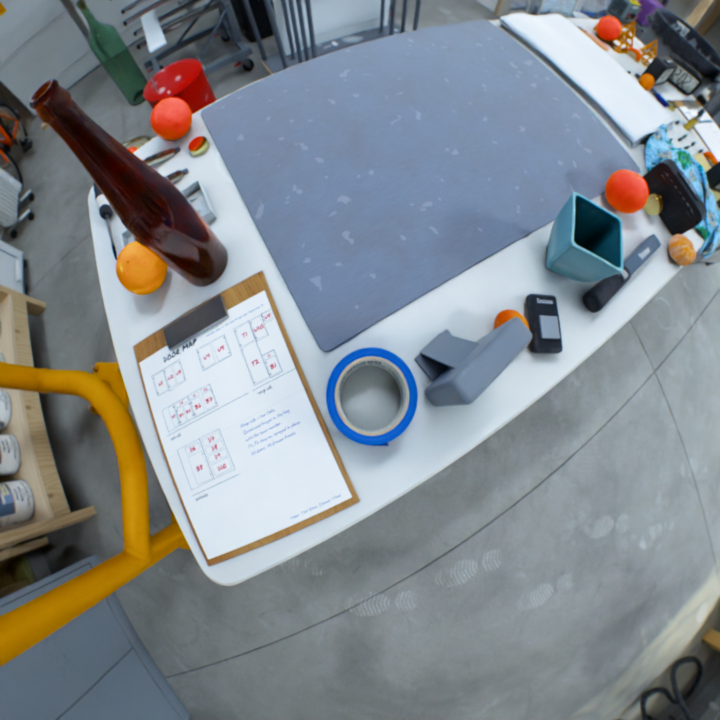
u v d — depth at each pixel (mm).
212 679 903
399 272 377
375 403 356
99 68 1528
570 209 306
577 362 362
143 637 926
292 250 383
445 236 385
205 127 432
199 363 359
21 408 849
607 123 441
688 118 462
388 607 969
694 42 773
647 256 363
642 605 922
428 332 369
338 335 365
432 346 351
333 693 903
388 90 435
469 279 380
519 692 882
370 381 360
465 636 942
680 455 1033
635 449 1046
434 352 338
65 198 1285
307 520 331
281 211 393
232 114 430
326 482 336
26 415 861
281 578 989
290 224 389
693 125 438
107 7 1181
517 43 475
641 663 862
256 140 417
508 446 1061
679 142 447
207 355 360
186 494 333
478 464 1052
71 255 1215
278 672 918
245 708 881
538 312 352
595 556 978
